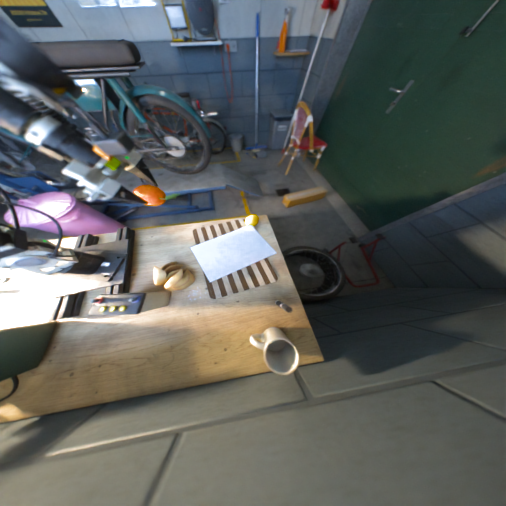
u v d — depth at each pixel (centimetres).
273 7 135.9
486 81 72.7
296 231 158.5
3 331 29.9
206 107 202.3
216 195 192.5
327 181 203.7
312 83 165.7
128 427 24.1
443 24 81.2
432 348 33.2
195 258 48.9
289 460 16.5
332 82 153.9
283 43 148.4
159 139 98.0
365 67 124.5
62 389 31.8
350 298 106.1
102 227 128.1
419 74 94.5
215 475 16.2
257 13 136.9
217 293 42.2
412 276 109.5
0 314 40.2
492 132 74.2
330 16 126.7
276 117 203.9
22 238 27.8
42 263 30.6
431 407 20.0
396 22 99.4
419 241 100.4
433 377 25.2
